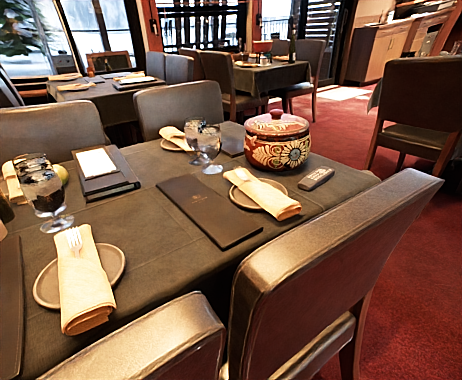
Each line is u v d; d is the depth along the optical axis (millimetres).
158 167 1043
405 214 509
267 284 354
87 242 654
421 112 1736
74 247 635
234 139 1218
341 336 783
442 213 1960
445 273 1534
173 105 1397
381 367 1154
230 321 464
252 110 4342
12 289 575
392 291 1439
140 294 558
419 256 1633
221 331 311
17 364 457
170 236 703
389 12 4928
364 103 4339
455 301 1402
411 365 1167
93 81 2606
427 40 5541
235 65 3204
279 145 888
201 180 943
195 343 288
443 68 1574
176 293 573
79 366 270
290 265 366
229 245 651
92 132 1237
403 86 1751
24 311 539
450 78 1573
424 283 1479
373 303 1383
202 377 360
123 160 1041
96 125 1239
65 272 560
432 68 1606
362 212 450
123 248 674
